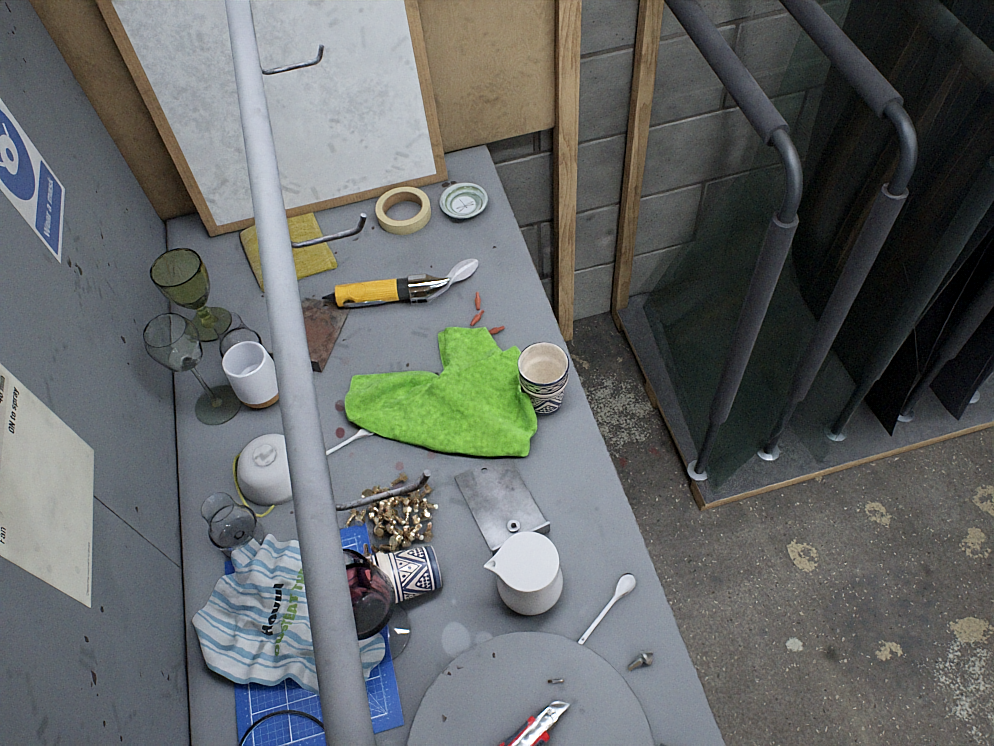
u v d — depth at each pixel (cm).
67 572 85.2
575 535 117.8
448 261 149.4
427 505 119.9
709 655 181.3
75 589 86.0
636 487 205.5
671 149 189.0
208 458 129.0
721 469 199.3
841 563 191.1
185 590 116.9
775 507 200.0
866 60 124.7
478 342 136.1
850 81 126.0
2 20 106.6
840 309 148.1
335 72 138.7
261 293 147.9
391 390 132.7
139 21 124.5
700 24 132.8
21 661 72.9
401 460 126.6
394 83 143.0
